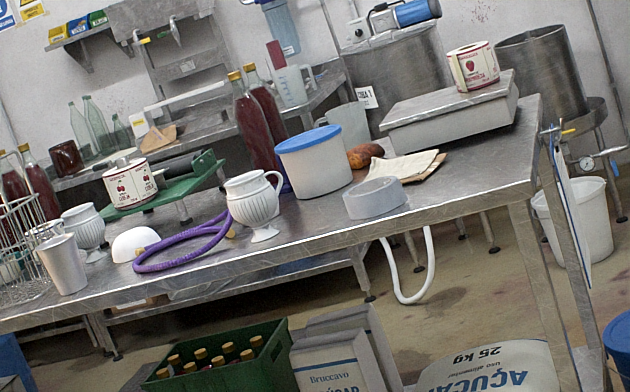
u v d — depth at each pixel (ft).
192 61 15.199
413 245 14.010
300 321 13.783
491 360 7.730
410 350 11.498
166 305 14.360
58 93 16.343
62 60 16.152
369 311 8.434
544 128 12.842
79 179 14.016
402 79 13.057
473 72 7.313
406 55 12.999
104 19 15.067
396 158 7.150
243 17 15.227
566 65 12.698
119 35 14.745
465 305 12.241
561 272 12.150
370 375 7.973
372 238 6.053
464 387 7.460
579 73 14.281
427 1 13.426
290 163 7.162
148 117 15.344
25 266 8.498
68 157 14.448
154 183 7.979
